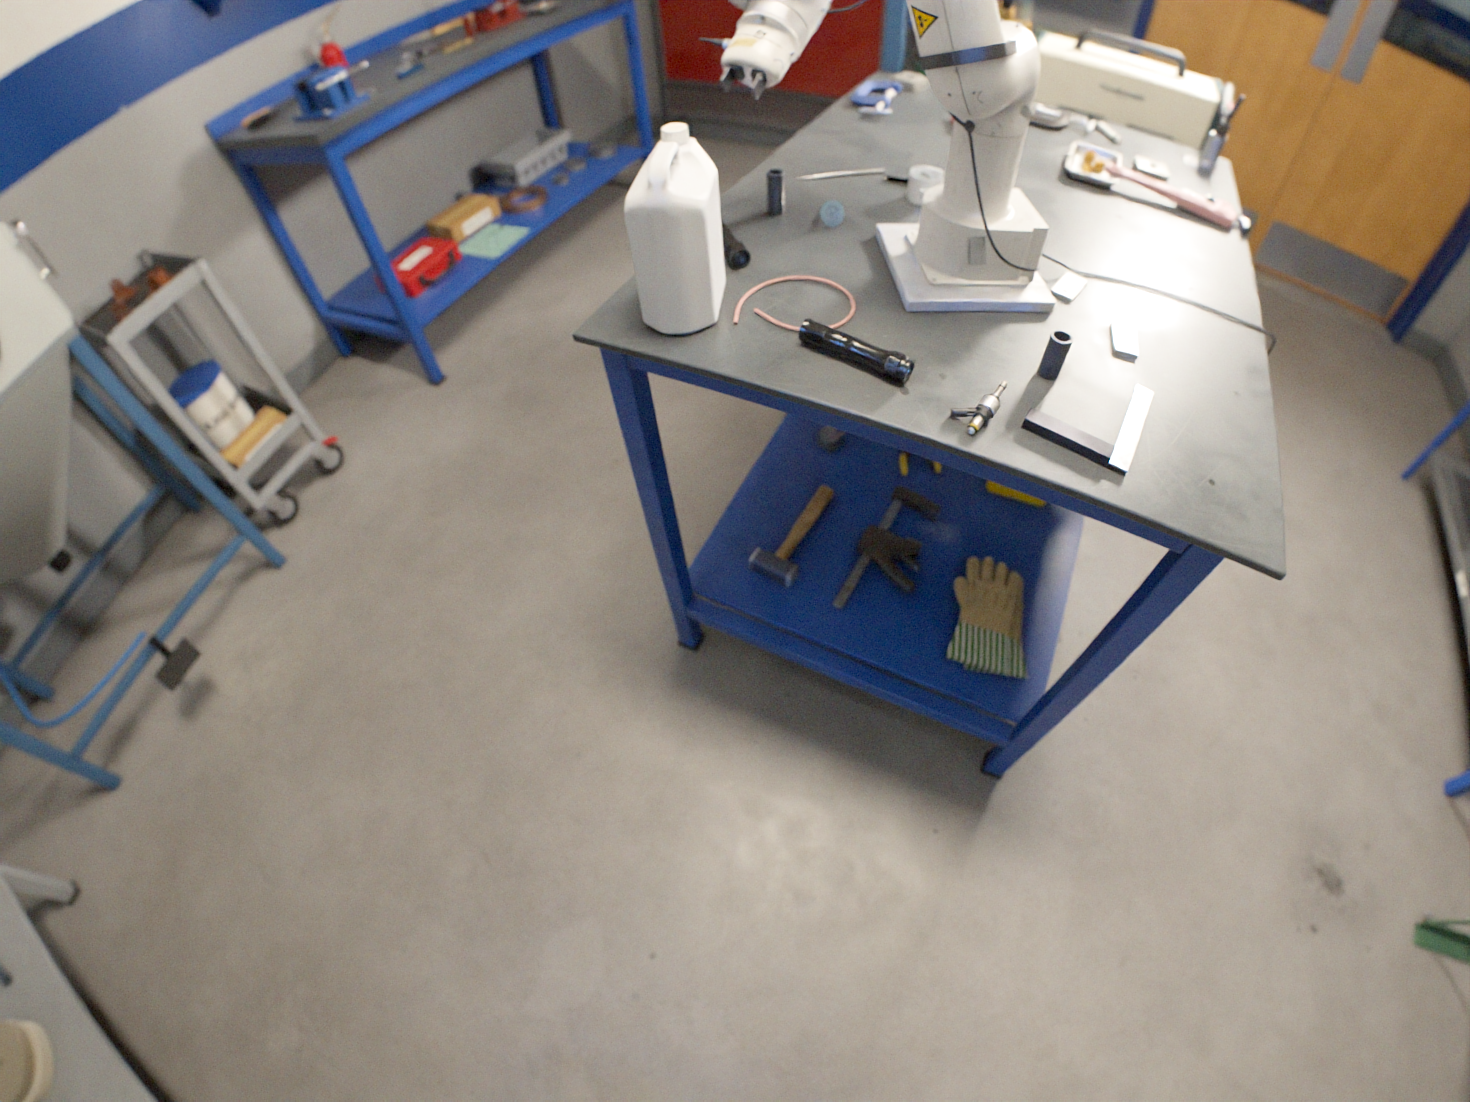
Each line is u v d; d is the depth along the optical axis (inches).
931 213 26.30
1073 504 24.76
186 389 56.11
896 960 43.23
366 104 50.58
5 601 48.95
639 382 31.87
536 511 65.78
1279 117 71.97
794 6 21.89
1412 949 38.92
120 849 46.48
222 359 62.19
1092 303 28.38
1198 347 26.77
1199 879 44.53
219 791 49.99
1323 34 59.36
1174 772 49.33
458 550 63.50
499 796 50.29
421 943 43.98
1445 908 40.14
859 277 29.31
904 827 48.38
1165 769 49.52
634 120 118.98
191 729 53.22
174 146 49.47
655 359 26.68
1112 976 41.41
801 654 48.41
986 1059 39.15
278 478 62.94
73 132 39.12
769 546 52.90
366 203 75.96
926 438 23.64
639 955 43.88
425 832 48.63
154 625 59.79
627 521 64.65
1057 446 23.26
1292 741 49.88
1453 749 47.71
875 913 45.08
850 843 47.91
